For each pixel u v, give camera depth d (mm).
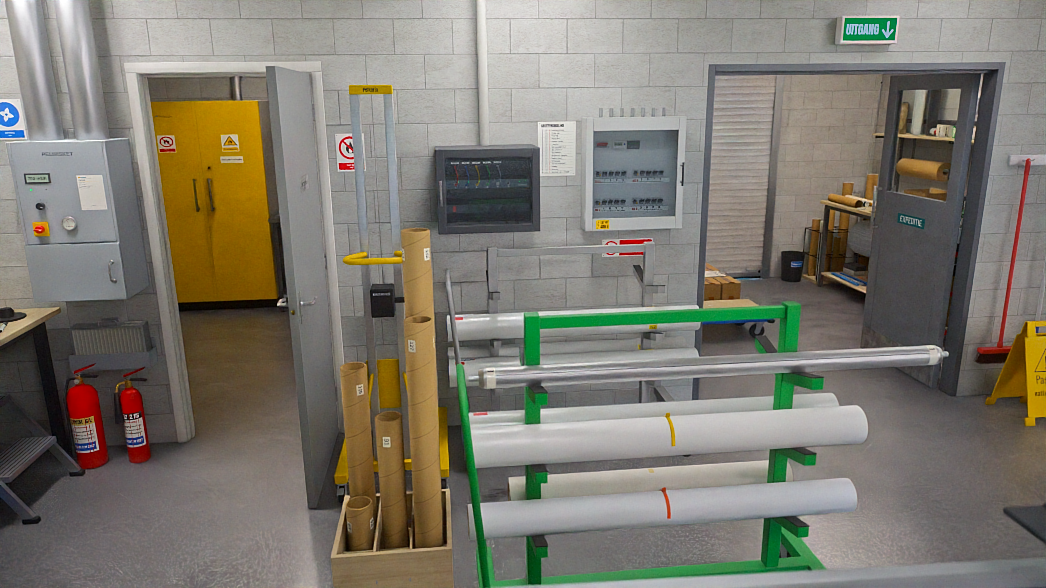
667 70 4097
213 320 6751
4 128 3790
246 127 6647
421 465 2266
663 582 1051
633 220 4151
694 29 4057
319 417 3774
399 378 3704
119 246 3709
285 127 3216
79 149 3581
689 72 4113
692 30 4057
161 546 3295
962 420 4476
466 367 3904
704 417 2485
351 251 4153
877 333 5528
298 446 4242
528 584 2663
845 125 7796
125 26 3737
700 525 3406
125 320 4109
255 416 4658
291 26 3824
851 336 6077
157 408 4256
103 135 3685
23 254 3960
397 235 3470
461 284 4273
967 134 4523
